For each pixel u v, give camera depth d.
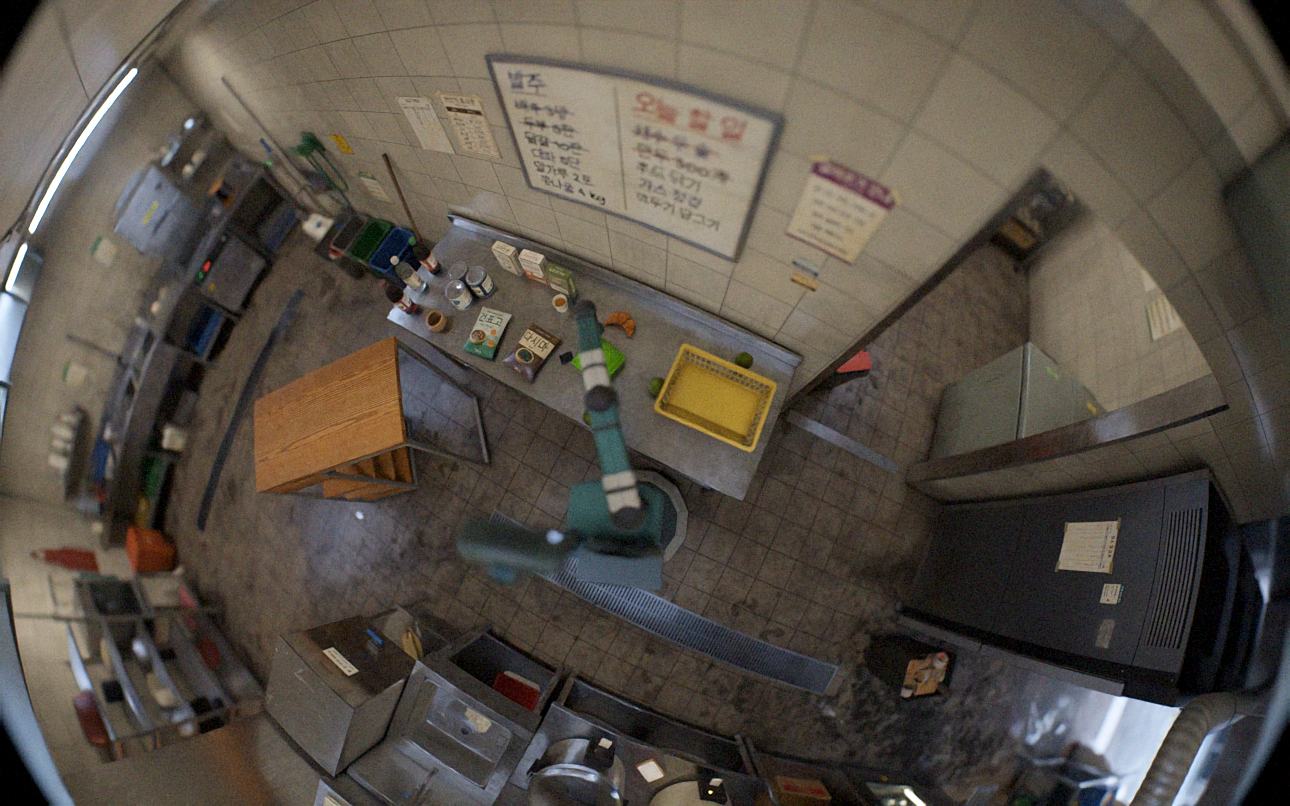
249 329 2.740
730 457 1.541
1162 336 1.056
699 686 2.003
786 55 0.559
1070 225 1.963
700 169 0.950
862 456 2.362
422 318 1.733
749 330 1.634
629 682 2.018
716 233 1.165
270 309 2.786
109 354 1.401
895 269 0.919
